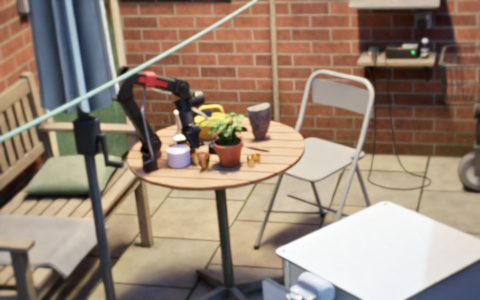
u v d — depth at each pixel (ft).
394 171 17.344
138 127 11.942
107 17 17.966
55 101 9.673
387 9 16.961
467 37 16.783
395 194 16.450
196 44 18.198
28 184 15.258
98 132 10.031
